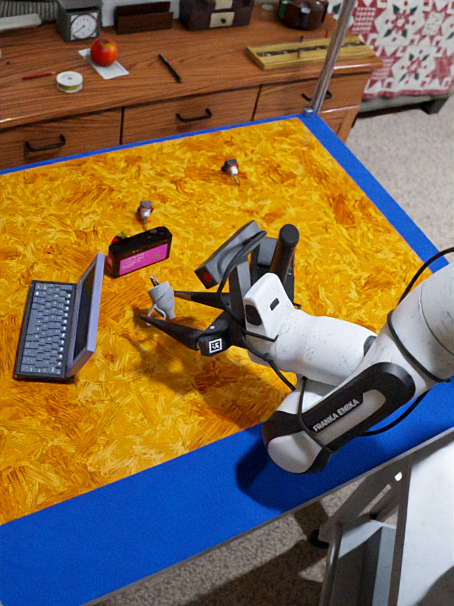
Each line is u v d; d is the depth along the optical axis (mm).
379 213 1361
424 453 1133
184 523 877
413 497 1075
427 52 2667
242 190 1326
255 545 1648
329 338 821
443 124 3102
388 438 1022
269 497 924
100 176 1277
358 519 1510
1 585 777
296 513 1724
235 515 898
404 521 1050
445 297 664
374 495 1366
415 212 2619
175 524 874
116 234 1187
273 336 858
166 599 1521
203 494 909
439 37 2627
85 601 787
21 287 1073
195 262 1179
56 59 1606
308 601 1578
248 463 952
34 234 1152
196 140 1403
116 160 1316
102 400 971
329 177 1406
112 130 1628
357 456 991
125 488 893
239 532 883
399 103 2872
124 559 831
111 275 1118
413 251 1306
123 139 1670
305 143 1469
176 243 1200
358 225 1324
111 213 1218
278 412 849
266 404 1019
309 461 821
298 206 1326
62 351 989
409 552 1011
